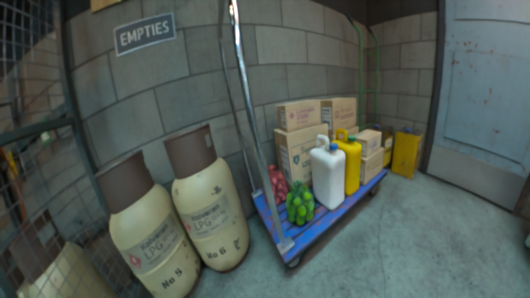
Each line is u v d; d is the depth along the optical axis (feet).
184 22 1.412
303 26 2.777
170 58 1.442
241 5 1.886
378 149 3.002
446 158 3.318
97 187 0.900
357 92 4.638
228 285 1.876
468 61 2.208
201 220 1.540
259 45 2.334
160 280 1.225
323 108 2.961
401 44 3.488
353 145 2.322
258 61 2.419
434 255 1.928
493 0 1.275
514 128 1.698
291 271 2.097
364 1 3.727
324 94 3.723
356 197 2.533
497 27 1.433
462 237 2.022
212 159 1.710
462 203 2.706
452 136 3.038
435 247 2.035
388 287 1.729
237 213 2.059
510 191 1.982
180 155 1.327
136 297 1.180
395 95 4.187
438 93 3.041
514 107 1.606
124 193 0.914
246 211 3.066
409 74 3.611
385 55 4.009
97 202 0.963
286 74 2.878
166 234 1.349
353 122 3.430
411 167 3.695
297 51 2.879
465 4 1.793
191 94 1.818
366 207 3.133
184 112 1.812
